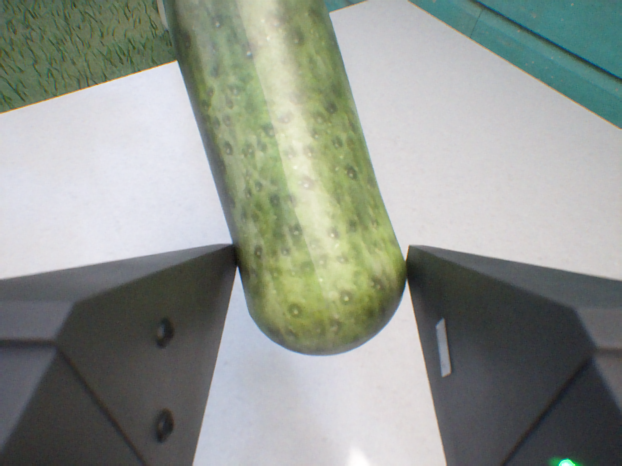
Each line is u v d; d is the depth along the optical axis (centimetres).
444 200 36.3
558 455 5.2
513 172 39.0
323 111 11.9
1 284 6.1
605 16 55.4
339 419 25.2
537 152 40.9
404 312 29.7
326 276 11.4
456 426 8.9
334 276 11.5
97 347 5.5
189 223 32.9
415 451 24.5
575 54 60.7
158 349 7.5
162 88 42.6
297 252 11.5
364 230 12.0
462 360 8.5
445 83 46.7
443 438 9.8
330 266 11.5
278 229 11.7
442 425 9.9
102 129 38.4
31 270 29.5
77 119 38.9
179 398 8.6
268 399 25.5
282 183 11.5
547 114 44.6
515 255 33.4
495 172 38.8
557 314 5.1
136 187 34.7
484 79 47.7
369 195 12.5
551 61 63.1
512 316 6.3
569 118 44.5
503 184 38.0
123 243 31.4
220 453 23.7
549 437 5.4
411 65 48.4
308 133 11.6
